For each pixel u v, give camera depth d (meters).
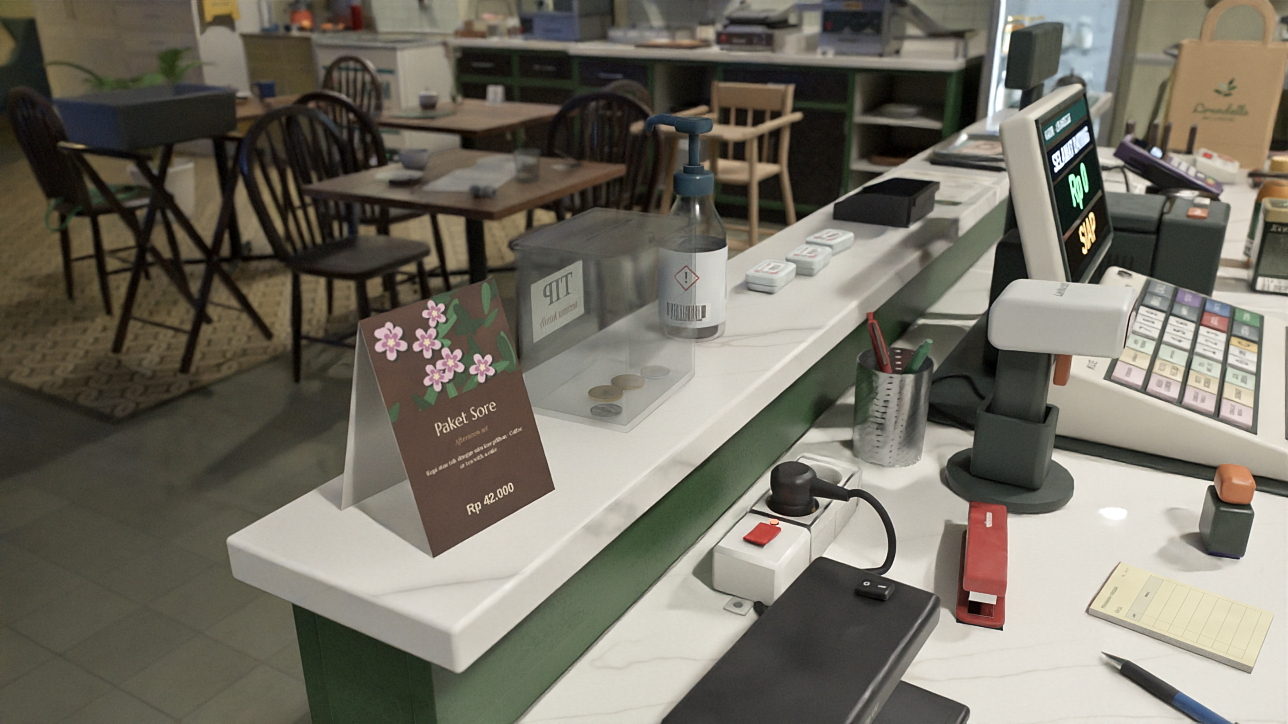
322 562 0.564
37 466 2.933
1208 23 2.155
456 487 0.582
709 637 0.705
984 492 0.867
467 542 0.582
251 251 5.090
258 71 7.138
